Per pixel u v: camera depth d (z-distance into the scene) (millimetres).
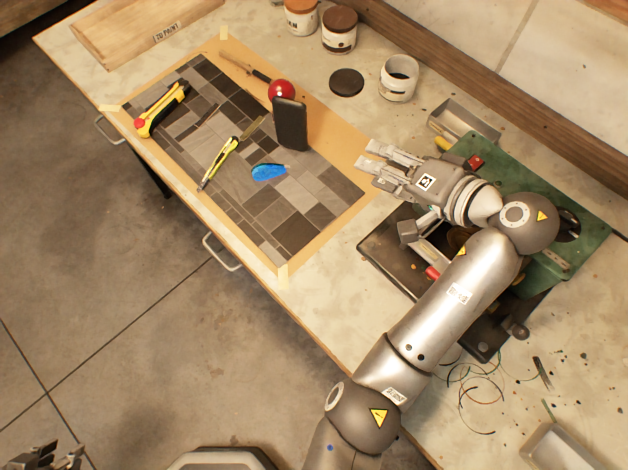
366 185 848
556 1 696
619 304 734
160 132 917
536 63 792
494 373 695
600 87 734
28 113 2068
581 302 737
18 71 2183
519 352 707
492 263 457
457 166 511
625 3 502
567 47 731
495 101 893
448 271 491
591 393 678
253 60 997
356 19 934
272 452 1425
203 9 1051
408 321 504
